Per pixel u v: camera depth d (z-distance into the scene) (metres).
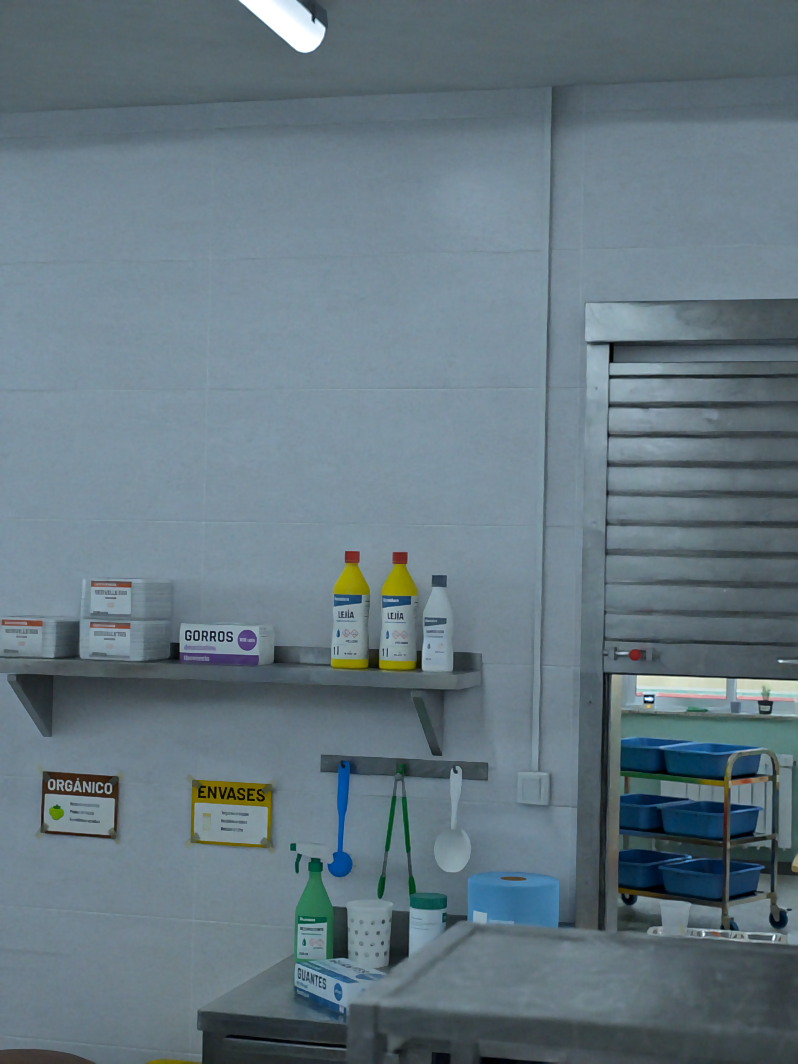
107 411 4.604
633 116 4.284
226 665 4.274
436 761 4.348
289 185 4.498
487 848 4.319
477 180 4.376
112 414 4.600
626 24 3.843
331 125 4.474
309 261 4.478
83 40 4.049
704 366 4.183
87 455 4.614
